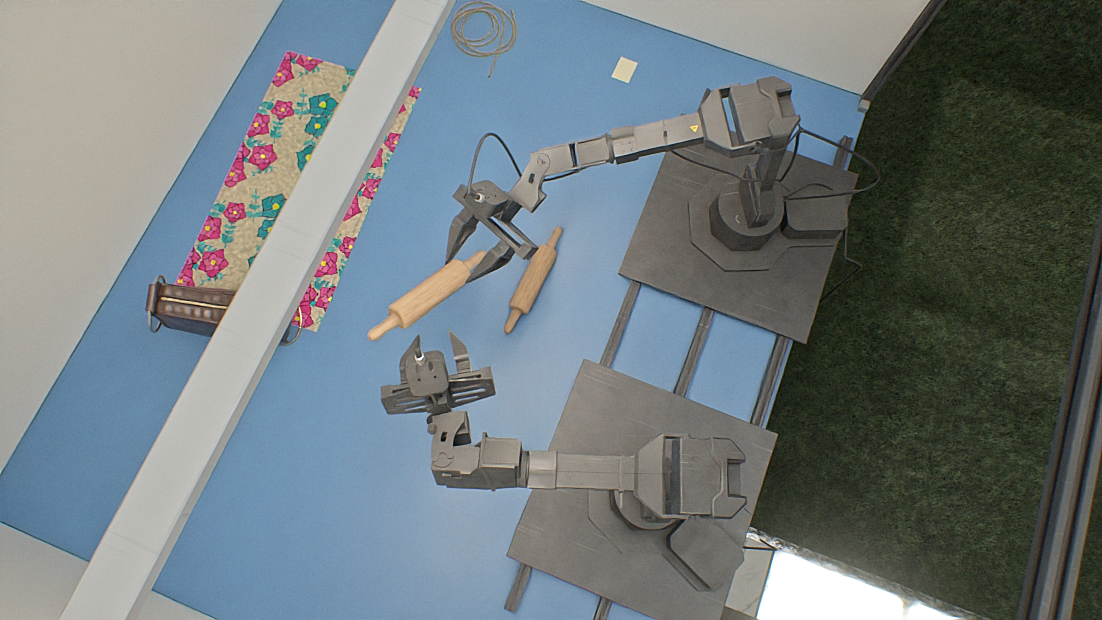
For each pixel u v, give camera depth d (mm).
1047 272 2386
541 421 1396
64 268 1330
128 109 1336
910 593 2116
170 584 1312
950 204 2456
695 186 1505
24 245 1227
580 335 1443
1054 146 2515
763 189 1288
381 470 1369
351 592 1310
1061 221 2436
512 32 1631
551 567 1298
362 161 514
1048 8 2669
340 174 511
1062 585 455
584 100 1590
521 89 1597
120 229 1430
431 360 906
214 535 1336
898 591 2117
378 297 1463
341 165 512
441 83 1600
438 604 1305
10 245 1200
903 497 2192
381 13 1649
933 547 2148
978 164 2493
